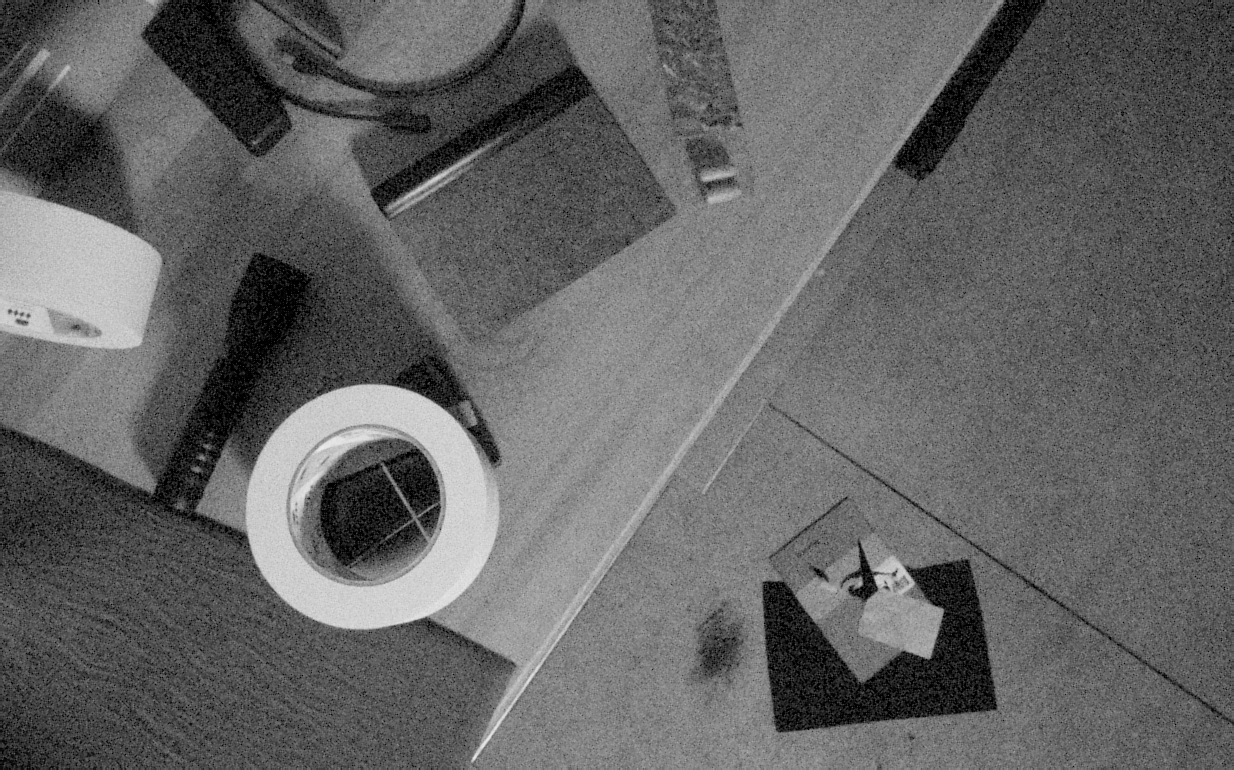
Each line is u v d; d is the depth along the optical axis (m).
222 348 0.582
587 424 0.600
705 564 1.467
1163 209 1.588
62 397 0.607
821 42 0.657
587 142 0.633
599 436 0.598
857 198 0.632
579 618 1.451
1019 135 1.619
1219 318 1.546
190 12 0.627
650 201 0.629
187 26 0.625
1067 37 1.659
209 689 0.566
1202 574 1.458
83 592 0.569
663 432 0.598
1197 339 1.539
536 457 0.596
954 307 1.554
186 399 0.606
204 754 0.557
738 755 1.407
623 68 0.654
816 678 1.429
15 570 0.563
